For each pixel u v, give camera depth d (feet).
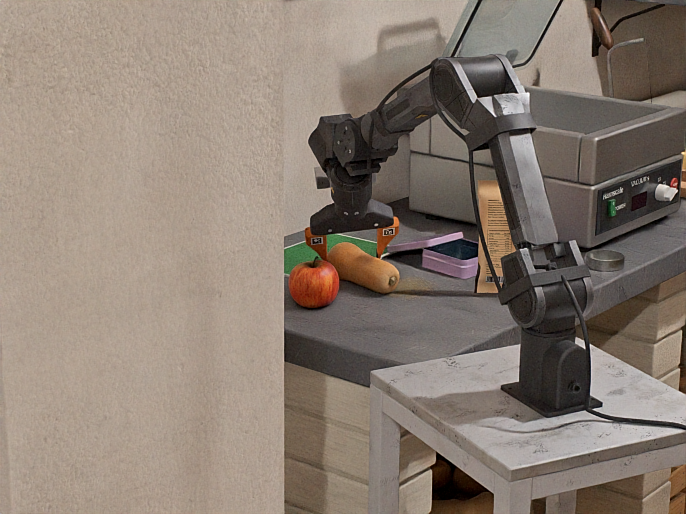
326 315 7.139
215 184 4.432
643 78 11.413
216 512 4.729
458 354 6.694
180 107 4.256
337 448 6.976
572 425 5.623
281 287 4.765
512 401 5.841
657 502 9.177
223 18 4.322
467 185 8.460
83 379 4.166
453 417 5.685
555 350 5.712
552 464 5.337
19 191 3.860
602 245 8.297
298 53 8.231
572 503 6.707
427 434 5.776
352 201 6.997
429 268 7.849
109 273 4.165
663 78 11.670
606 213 8.100
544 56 10.236
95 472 4.274
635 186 8.303
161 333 4.375
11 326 3.926
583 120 9.022
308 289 7.151
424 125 8.556
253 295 4.665
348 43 8.554
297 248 8.147
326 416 6.969
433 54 9.221
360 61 8.671
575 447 5.433
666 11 11.494
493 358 6.285
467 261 7.682
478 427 5.597
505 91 6.031
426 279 7.684
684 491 11.150
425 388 5.960
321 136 7.046
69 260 4.040
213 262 4.491
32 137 3.859
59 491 4.177
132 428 4.357
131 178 4.160
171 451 4.509
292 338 6.929
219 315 4.559
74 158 3.984
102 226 4.110
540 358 5.766
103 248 4.129
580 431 5.570
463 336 6.879
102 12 3.961
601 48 10.824
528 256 5.702
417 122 6.485
